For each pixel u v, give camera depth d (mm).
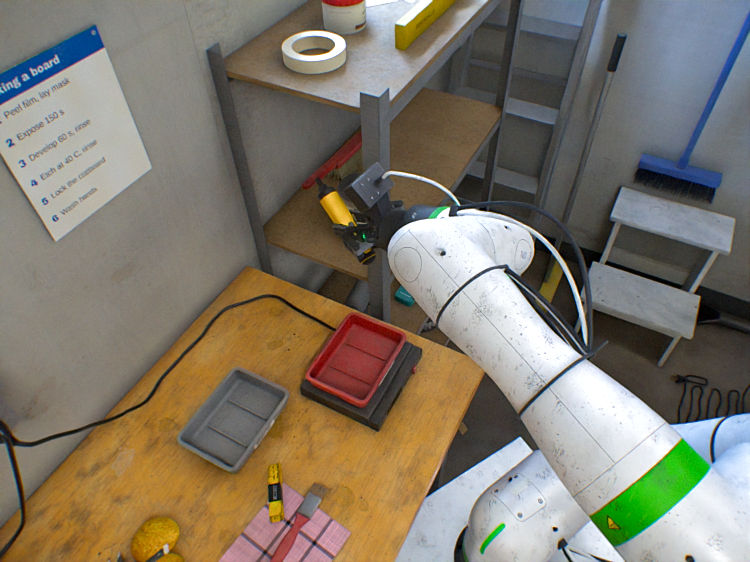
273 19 1102
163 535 867
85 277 906
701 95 1829
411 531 1075
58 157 784
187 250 1109
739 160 1910
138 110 886
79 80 773
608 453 531
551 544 851
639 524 511
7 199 745
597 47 1880
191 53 943
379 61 1000
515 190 2088
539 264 2543
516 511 851
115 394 1065
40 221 799
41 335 868
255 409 1061
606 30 1831
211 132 1054
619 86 1932
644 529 508
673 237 1954
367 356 1103
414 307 1676
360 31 1079
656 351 2224
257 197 1261
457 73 1975
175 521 928
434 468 985
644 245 2316
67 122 778
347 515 933
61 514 937
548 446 575
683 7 1687
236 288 1268
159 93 912
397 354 1099
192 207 1079
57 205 809
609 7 1782
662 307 2052
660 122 1949
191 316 1195
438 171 1450
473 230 704
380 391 1054
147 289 1045
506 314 618
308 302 1239
